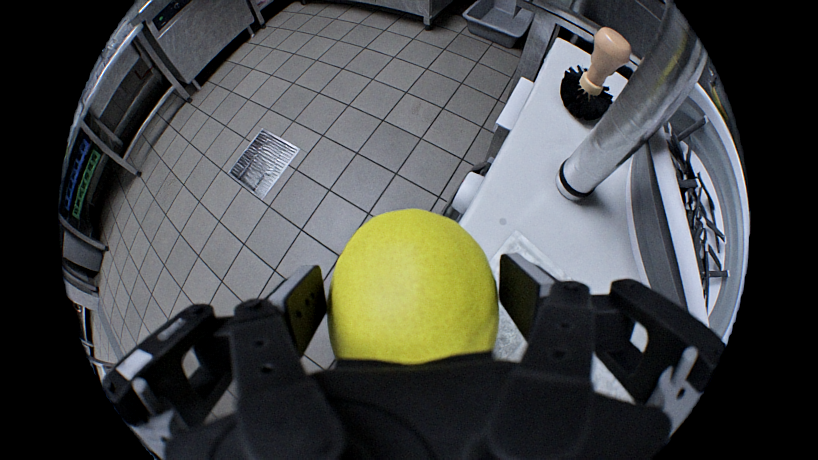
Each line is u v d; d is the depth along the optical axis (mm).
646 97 118
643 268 216
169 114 1494
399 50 1467
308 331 94
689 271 119
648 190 195
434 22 1549
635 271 233
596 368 205
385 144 1269
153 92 1550
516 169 274
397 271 99
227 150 1326
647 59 103
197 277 1122
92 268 1058
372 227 118
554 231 253
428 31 1518
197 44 1237
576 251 245
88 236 949
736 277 140
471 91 1346
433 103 1330
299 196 1214
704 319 102
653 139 154
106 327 1019
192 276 1124
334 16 1637
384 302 94
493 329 101
